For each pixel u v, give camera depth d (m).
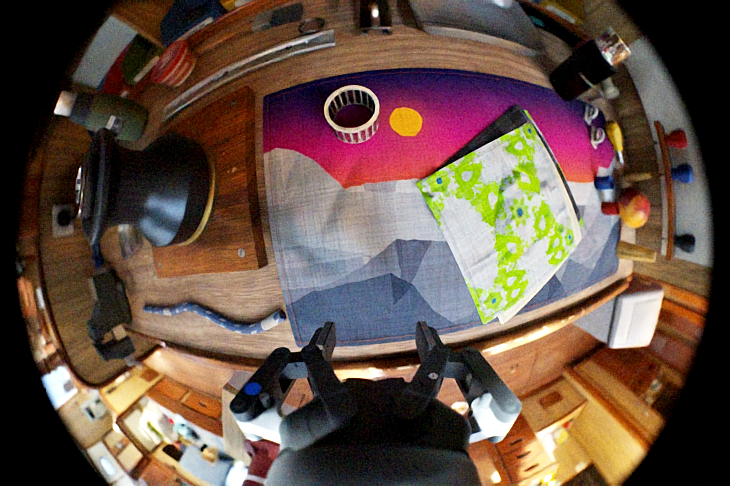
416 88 0.184
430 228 0.204
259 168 0.206
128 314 0.251
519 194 0.189
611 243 0.188
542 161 0.181
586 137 0.170
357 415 0.066
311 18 0.168
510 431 0.908
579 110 0.164
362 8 0.156
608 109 0.151
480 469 0.702
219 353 0.246
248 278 0.224
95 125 0.090
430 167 0.196
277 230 0.212
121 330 0.230
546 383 1.188
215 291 0.230
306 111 0.194
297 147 0.199
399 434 0.058
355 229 0.208
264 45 0.181
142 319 0.257
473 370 0.089
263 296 0.226
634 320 0.349
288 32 0.177
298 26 0.175
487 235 0.197
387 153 0.196
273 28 0.176
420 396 0.070
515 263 0.199
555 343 1.132
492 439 0.058
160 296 0.241
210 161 0.176
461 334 0.220
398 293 0.215
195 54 0.181
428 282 0.211
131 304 0.256
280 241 0.214
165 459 0.644
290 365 0.109
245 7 0.145
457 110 0.185
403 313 0.217
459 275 0.209
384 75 0.184
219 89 0.192
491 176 0.189
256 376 0.087
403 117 0.190
